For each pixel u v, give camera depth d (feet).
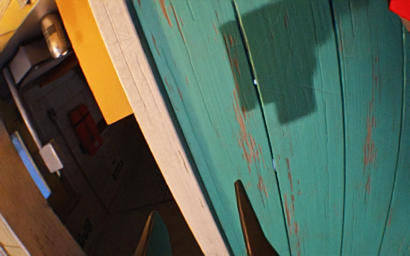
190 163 1.062
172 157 1.034
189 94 0.931
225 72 0.876
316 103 0.882
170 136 0.988
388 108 0.842
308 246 1.276
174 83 0.917
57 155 2.309
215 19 0.794
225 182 1.108
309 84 0.852
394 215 1.123
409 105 0.812
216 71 0.878
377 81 0.801
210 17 0.792
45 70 2.419
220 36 0.819
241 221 0.228
